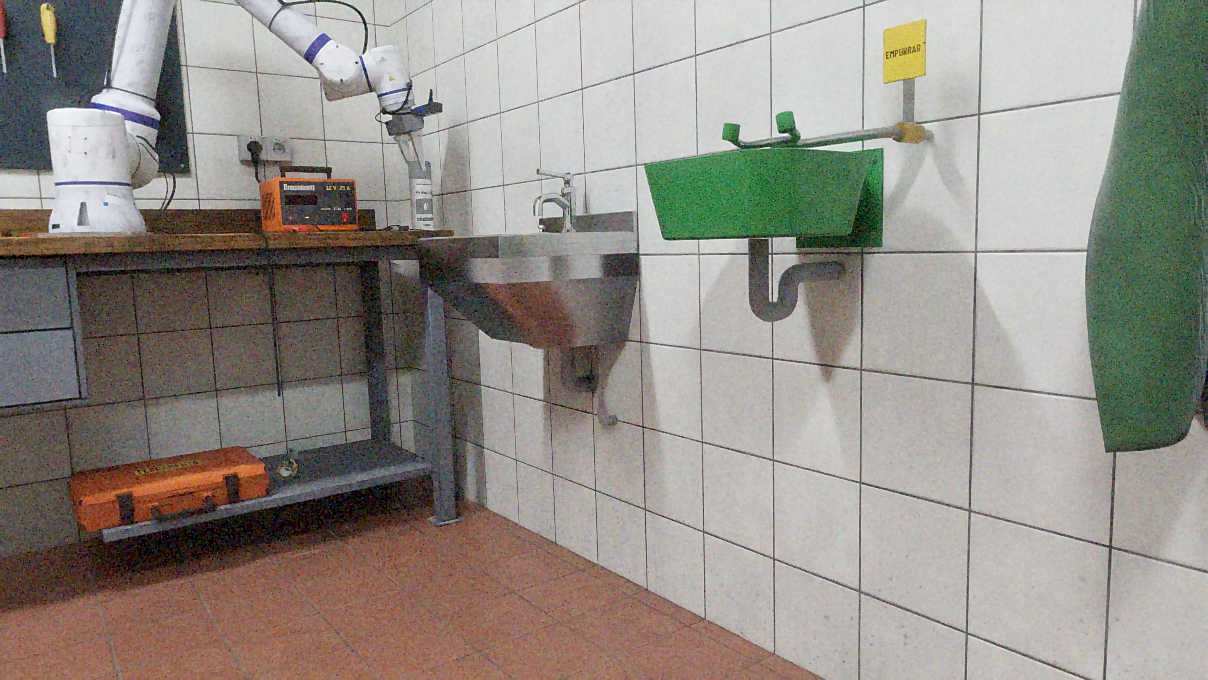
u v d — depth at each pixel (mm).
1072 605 1142
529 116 2148
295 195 2408
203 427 2555
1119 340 908
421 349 2857
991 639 1245
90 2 2280
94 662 1668
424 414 2891
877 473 1381
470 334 2544
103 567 2178
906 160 1281
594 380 2015
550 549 2210
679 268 1733
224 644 1728
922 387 1297
